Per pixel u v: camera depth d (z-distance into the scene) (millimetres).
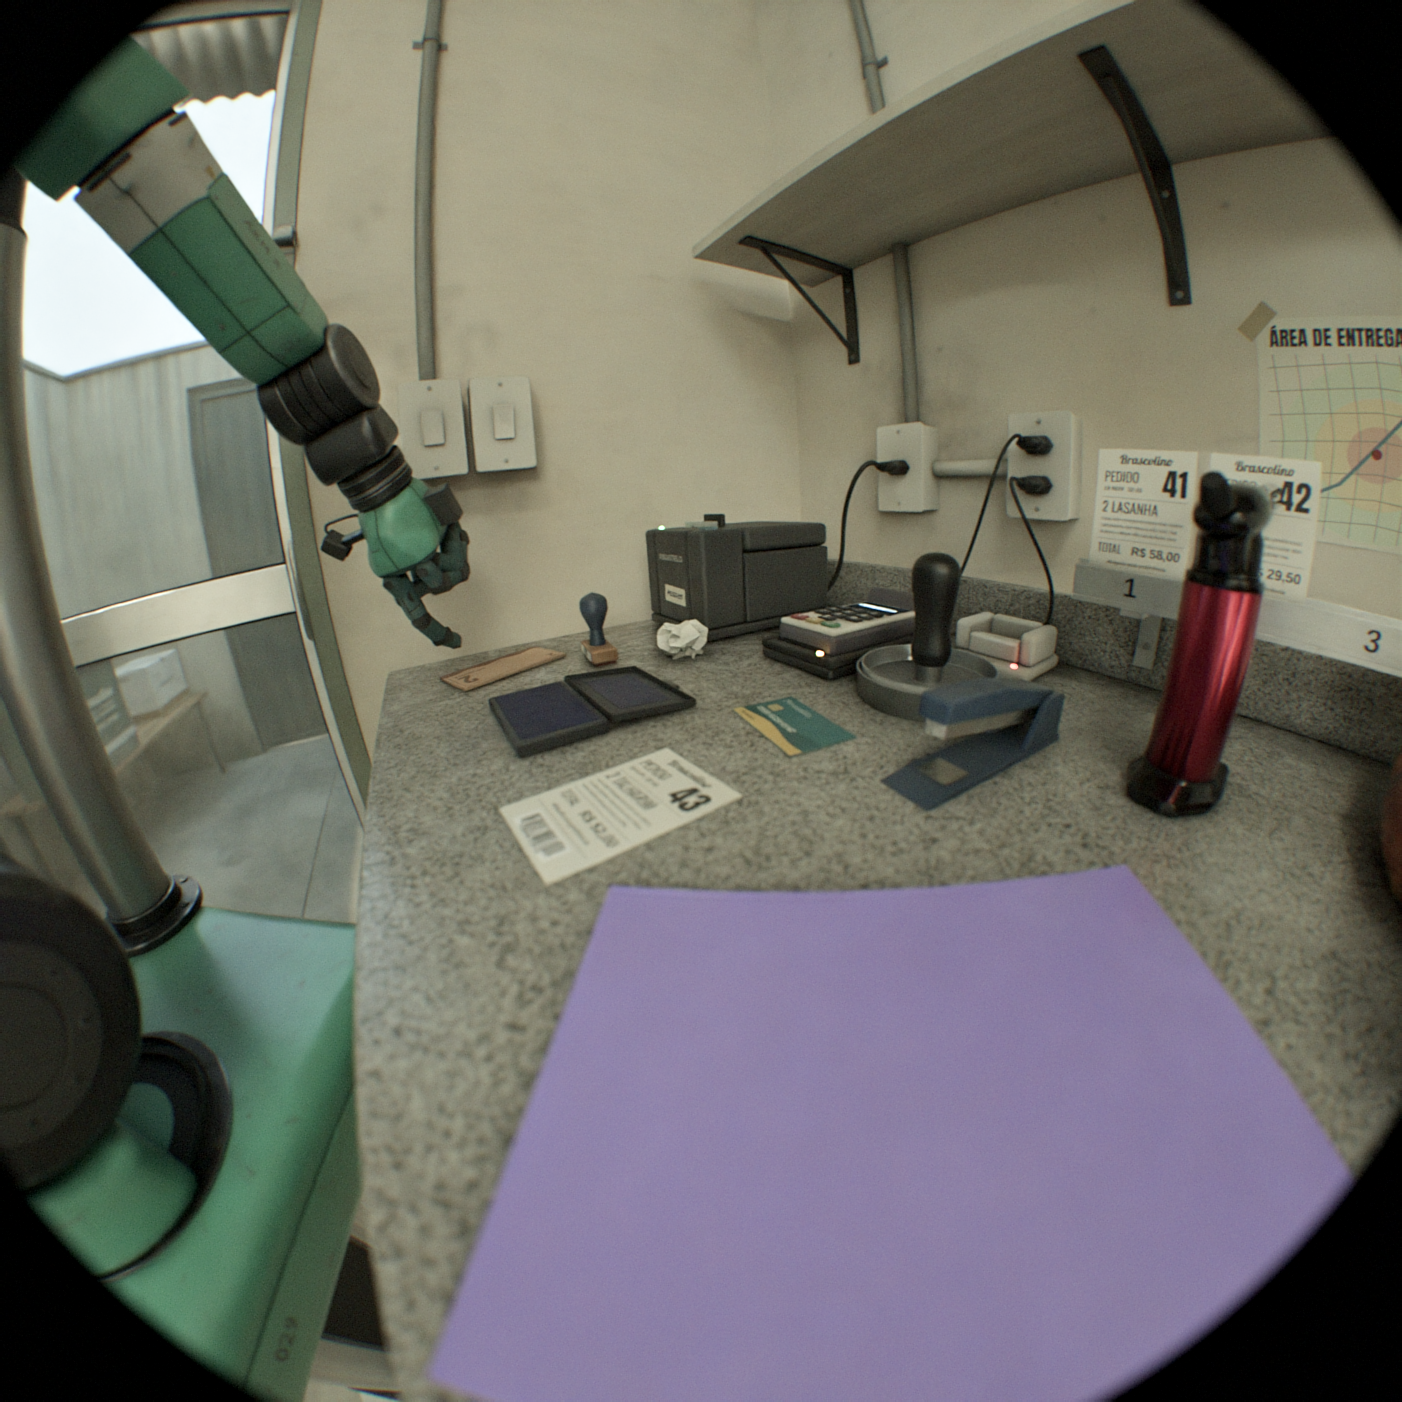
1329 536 222
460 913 191
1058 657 429
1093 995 113
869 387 645
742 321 694
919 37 333
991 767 263
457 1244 72
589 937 180
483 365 542
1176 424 323
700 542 524
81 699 189
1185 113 153
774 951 157
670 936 167
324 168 356
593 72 449
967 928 153
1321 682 212
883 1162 84
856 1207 75
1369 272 119
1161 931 126
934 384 554
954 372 523
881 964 145
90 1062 77
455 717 403
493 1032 137
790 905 177
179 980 187
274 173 389
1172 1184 54
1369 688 177
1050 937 140
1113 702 333
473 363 535
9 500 131
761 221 471
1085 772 249
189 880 263
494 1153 97
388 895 199
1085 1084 88
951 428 554
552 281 546
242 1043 163
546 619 678
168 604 501
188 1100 125
